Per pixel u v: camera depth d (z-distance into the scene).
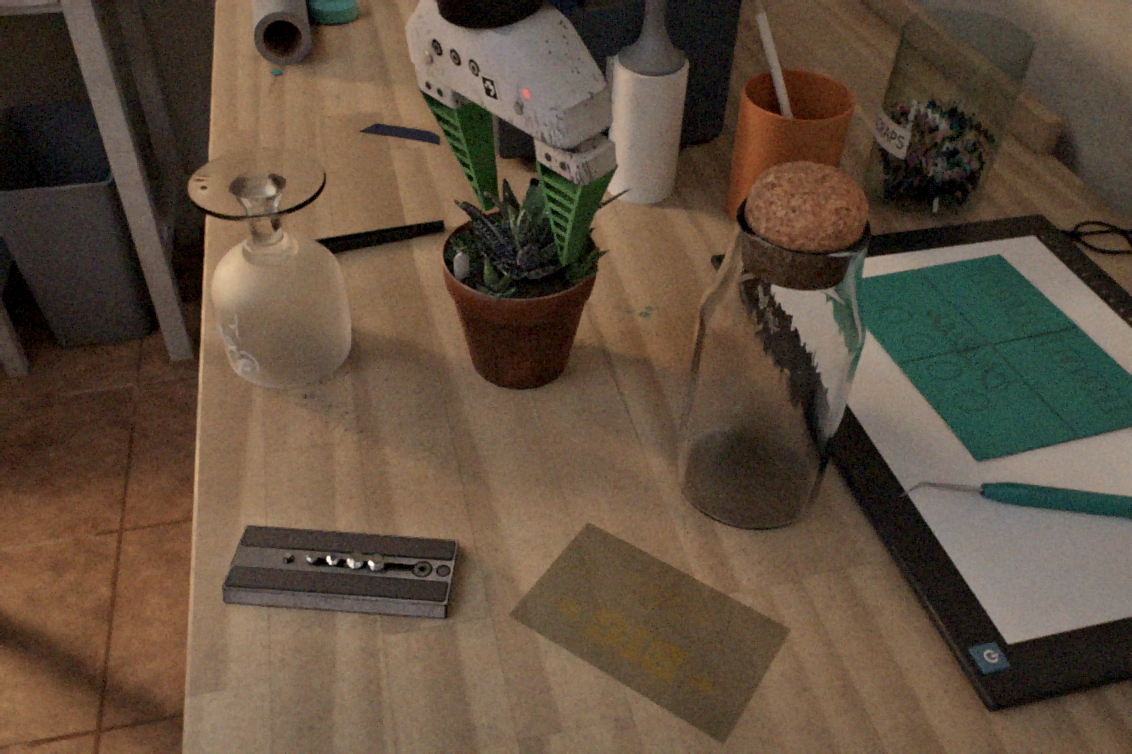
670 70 0.693
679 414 0.590
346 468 0.551
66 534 1.512
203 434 0.567
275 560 0.493
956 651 0.467
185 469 1.616
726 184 0.784
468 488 0.542
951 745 0.440
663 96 0.702
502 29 0.436
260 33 0.892
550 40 0.435
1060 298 0.670
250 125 0.831
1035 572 0.500
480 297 0.542
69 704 1.307
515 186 0.773
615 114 0.726
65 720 1.290
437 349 0.627
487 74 0.455
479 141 0.535
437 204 0.751
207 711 0.441
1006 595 0.489
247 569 0.488
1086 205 0.776
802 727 0.444
